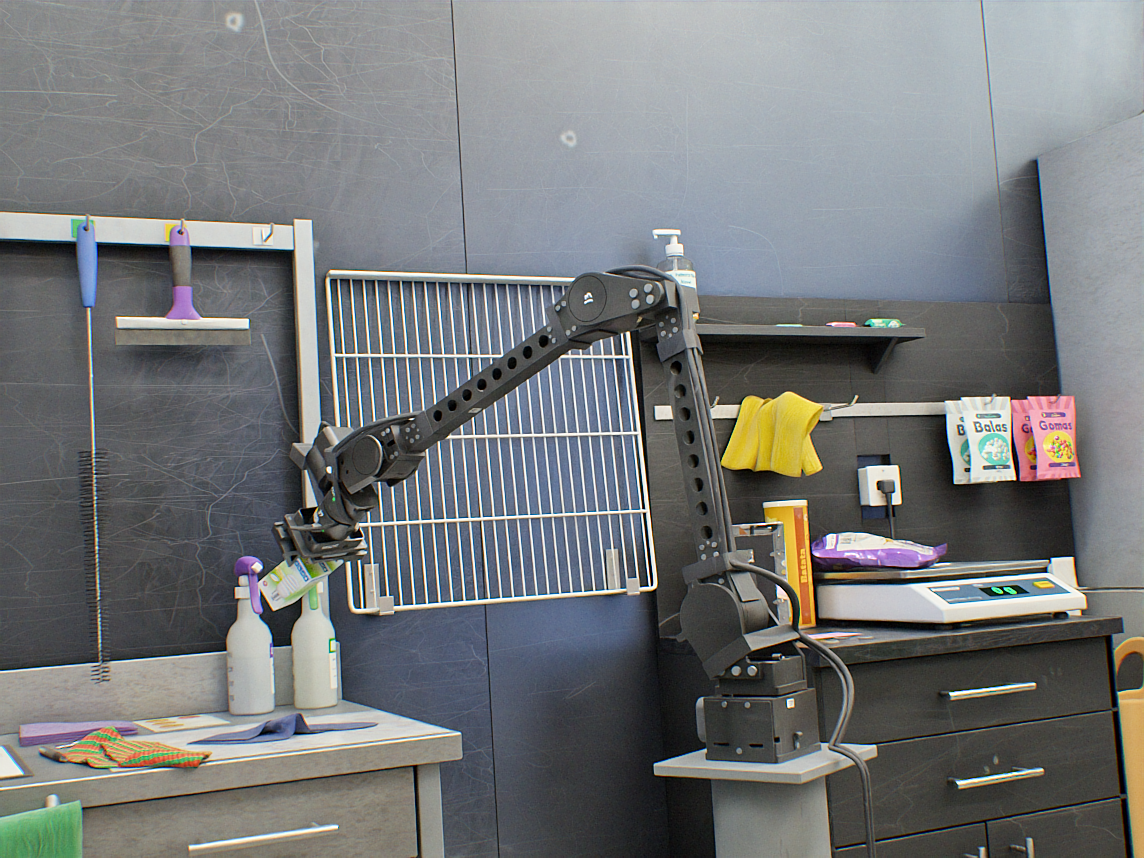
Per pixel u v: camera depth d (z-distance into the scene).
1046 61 2.967
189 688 2.044
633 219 2.482
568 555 2.296
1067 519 2.824
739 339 2.485
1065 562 2.780
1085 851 2.154
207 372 2.126
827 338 2.542
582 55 2.474
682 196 2.532
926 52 2.824
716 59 2.598
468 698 2.249
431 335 2.291
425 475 2.259
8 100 2.044
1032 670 2.149
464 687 2.248
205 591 2.088
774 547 2.299
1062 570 2.773
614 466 2.368
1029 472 2.738
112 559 2.036
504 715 2.272
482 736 2.252
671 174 2.527
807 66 2.689
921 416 2.690
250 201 2.184
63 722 1.965
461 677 2.248
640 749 2.372
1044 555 2.786
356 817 1.613
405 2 2.337
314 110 2.246
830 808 1.962
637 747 2.370
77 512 2.022
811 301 2.608
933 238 2.778
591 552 2.373
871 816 1.369
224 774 1.525
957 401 2.692
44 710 1.956
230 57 2.196
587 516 2.377
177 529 2.080
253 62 2.211
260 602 2.122
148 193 2.117
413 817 1.642
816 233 2.654
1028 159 2.913
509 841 2.252
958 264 2.798
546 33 2.447
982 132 2.866
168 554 2.071
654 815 2.369
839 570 2.434
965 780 2.019
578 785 2.315
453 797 2.219
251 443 2.143
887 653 2.007
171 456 2.088
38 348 2.024
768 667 1.421
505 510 2.265
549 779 2.294
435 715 2.222
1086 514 2.806
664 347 1.528
